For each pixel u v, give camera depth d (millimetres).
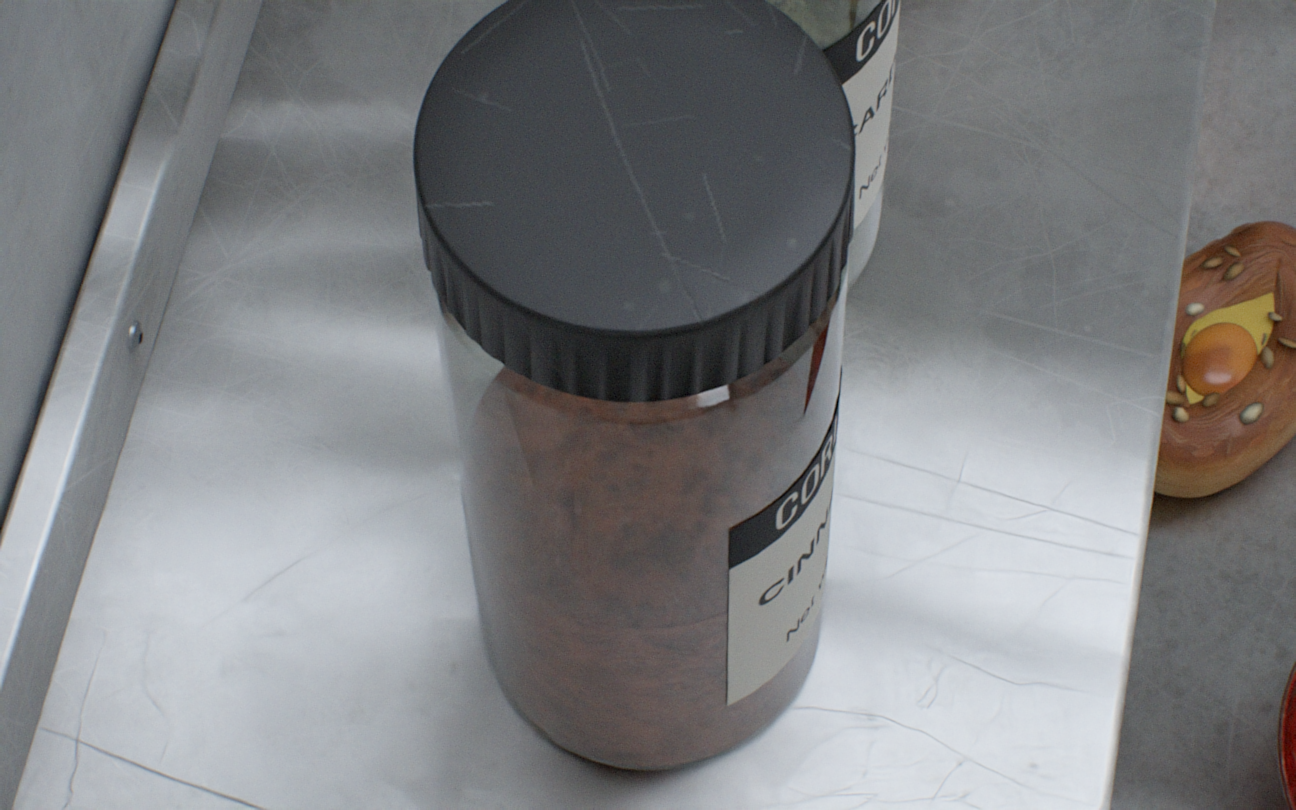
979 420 757
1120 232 783
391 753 717
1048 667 725
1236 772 1224
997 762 714
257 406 762
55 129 707
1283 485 1286
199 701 724
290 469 754
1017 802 709
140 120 762
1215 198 1354
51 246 719
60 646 729
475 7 819
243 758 717
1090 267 778
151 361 769
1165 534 1276
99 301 737
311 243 785
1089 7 816
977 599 734
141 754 718
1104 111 800
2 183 676
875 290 775
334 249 784
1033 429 756
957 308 773
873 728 719
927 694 723
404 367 767
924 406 759
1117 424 756
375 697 724
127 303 740
